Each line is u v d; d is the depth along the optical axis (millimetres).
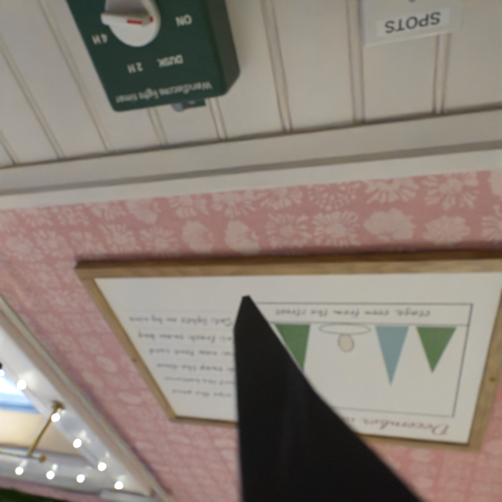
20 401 1088
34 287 640
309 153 384
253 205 451
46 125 438
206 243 503
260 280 510
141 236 519
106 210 503
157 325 619
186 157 418
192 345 634
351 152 374
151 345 658
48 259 588
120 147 436
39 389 839
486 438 646
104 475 1105
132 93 326
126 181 446
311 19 321
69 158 459
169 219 491
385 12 298
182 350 648
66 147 450
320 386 632
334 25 321
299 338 567
